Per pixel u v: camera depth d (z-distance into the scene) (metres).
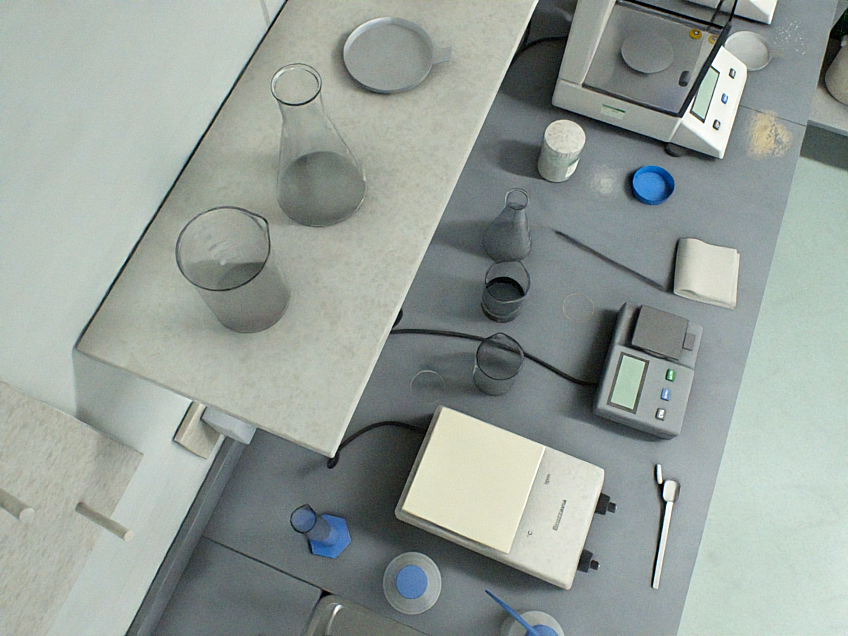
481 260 1.222
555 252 1.227
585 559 0.992
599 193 1.269
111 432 0.728
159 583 0.981
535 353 1.162
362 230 0.647
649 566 1.044
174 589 1.032
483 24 0.732
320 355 0.605
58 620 0.765
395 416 1.125
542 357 1.159
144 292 0.626
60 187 0.526
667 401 1.081
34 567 0.649
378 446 1.108
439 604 1.026
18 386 0.562
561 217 1.252
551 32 1.399
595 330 1.176
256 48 0.728
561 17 1.412
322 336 0.611
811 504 1.950
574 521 0.996
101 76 0.525
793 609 1.854
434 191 0.662
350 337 0.610
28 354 0.559
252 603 1.028
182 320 0.616
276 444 1.110
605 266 1.217
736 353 1.161
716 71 1.287
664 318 1.123
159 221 0.651
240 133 0.685
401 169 0.670
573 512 1.001
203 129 0.687
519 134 1.314
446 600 1.028
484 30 0.729
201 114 0.674
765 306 2.159
